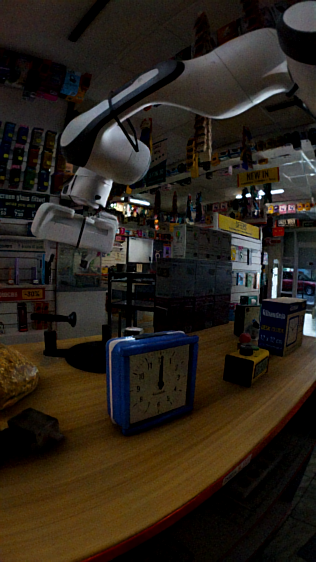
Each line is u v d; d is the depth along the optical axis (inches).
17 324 77.08
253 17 28.86
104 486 7.83
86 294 100.95
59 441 10.32
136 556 13.17
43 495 6.71
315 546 5.41
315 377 18.28
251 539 23.61
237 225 124.97
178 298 31.96
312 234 292.96
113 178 17.85
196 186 205.05
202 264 34.85
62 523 5.61
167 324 31.24
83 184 19.04
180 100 12.14
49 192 85.98
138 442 11.06
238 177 125.76
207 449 10.58
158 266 32.30
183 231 32.84
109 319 28.26
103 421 12.68
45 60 56.57
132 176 17.82
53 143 77.51
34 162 74.09
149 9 41.55
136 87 11.81
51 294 90.18
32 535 4.73
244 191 182.52
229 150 122.71
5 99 68.06
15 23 38.31
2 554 3.53
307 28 5.51
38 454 9.04
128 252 312.75
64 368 19.53
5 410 11.95
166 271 31.27
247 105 12.28
